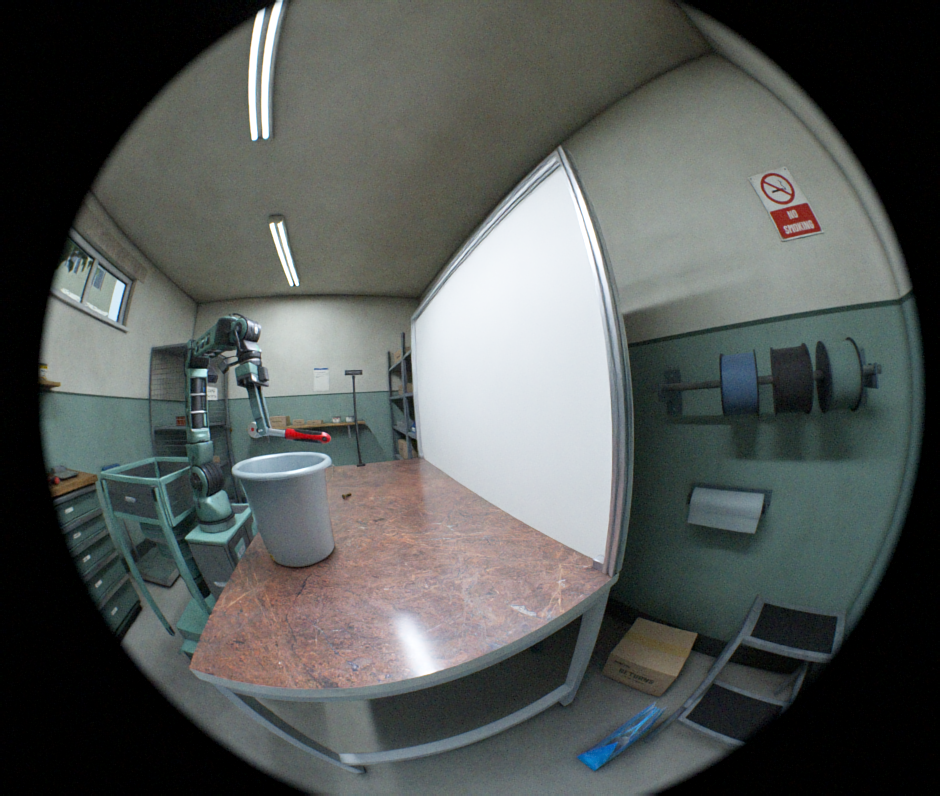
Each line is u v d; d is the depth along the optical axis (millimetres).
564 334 559
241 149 483
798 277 271
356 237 1787
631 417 414
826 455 218
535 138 948
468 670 241
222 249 1208
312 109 488
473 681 569
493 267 810
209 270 1358
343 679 157
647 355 827
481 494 973
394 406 3176
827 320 206
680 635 445
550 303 590
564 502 573
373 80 446
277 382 2436
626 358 416
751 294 440
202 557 362
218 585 365
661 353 774
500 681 563
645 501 824
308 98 408
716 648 319
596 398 490
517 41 295
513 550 571
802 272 252
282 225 1290
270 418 2219
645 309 811
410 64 400
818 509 203
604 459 472
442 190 1407
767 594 259
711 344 599
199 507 433
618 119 615
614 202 820
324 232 1592
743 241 412
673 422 741
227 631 136
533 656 695
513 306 727
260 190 872
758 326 439
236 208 896
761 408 449
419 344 1691
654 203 662
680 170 507
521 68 461
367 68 362
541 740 227
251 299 2231
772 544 326
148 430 901
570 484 557
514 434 758
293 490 439
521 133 915
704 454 627
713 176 405
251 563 369
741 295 473
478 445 974
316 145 744
